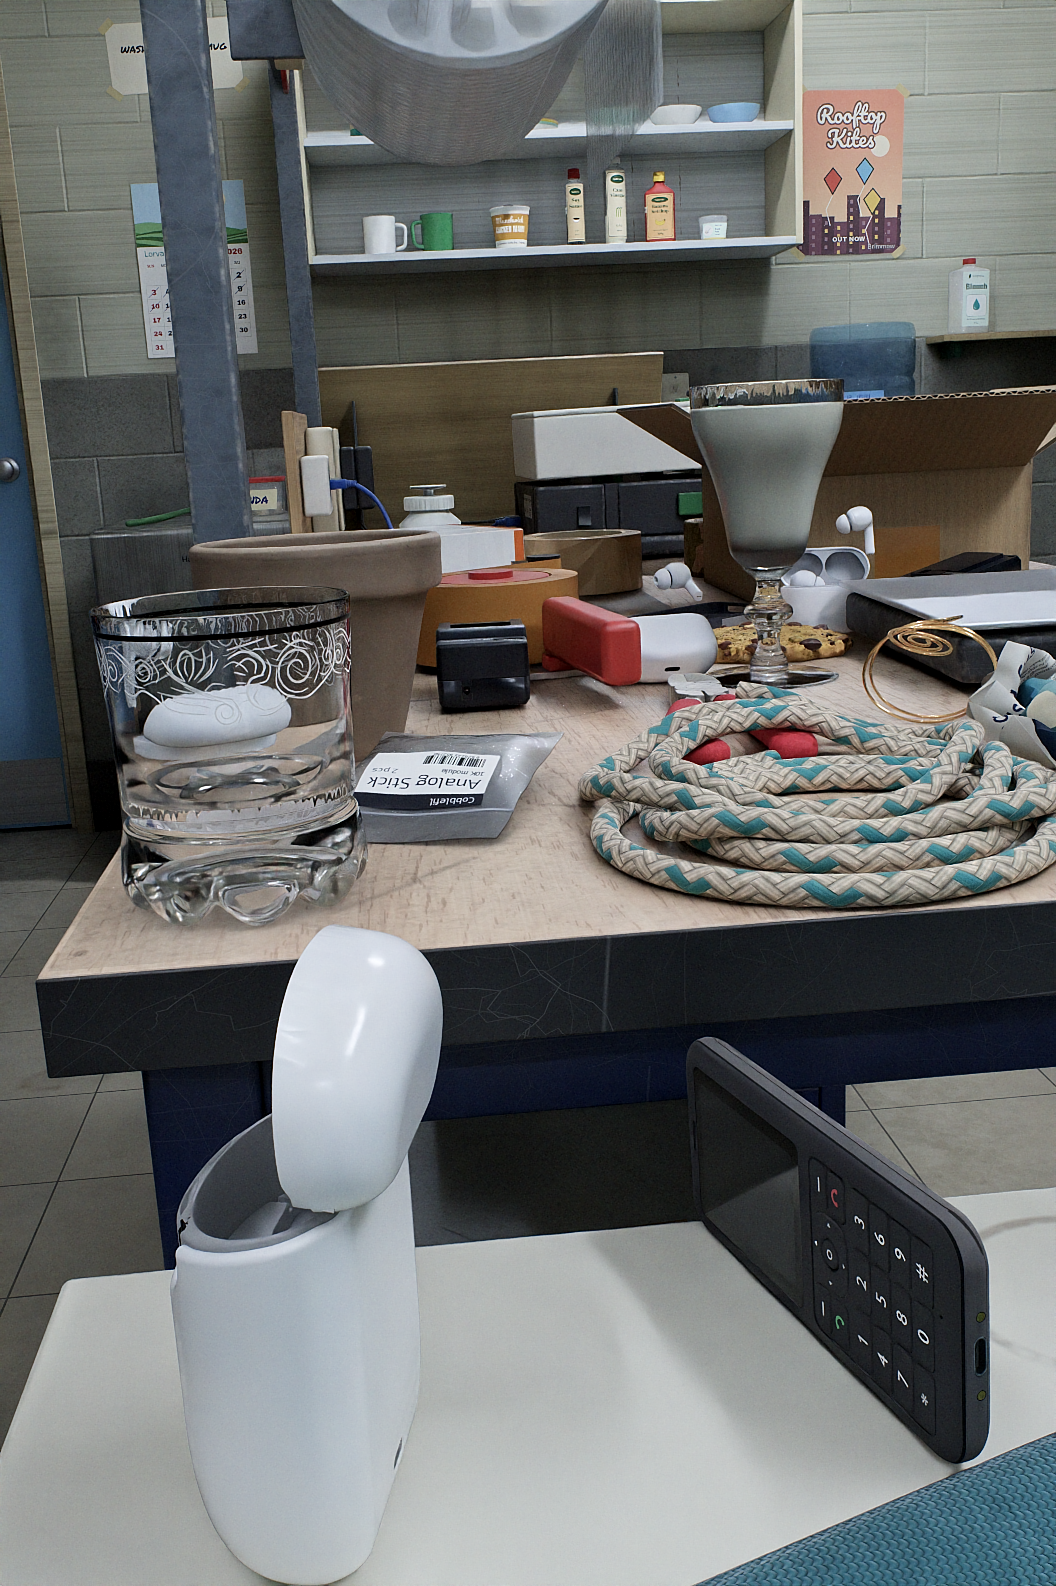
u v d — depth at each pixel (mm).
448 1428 346
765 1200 382
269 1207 335
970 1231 310
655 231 3665
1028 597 837
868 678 823
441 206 3800
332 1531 290
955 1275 307
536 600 886
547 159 3797
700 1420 344
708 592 1264
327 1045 272
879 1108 2251
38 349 3806
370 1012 279
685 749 603
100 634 444
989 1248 408
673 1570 300
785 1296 379
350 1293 285
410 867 511
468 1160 1820
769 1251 384
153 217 3755
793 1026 471
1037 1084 2303
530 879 490
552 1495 322
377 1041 276
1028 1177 2029
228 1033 430
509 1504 320
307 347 1732
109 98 3686
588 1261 412
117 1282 413
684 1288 397
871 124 3862
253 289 3821
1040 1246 408
